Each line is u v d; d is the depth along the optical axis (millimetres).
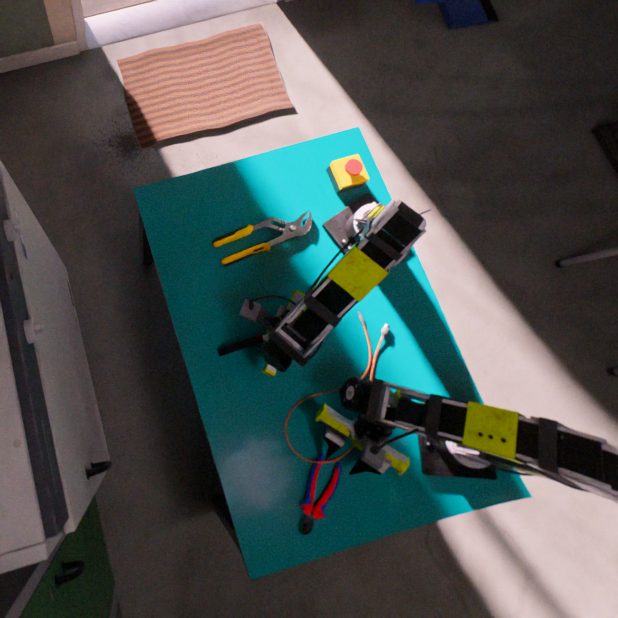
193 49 2425
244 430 1295
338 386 1320
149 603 1792
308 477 1260
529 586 1799
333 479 1243
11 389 791
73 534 1281
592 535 1840
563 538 1835
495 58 2382
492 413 960
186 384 1999
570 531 1841
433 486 1248
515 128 2278
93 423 1526
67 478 900
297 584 1798
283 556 1213
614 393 1961
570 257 2107
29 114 2354
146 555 1834
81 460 1112
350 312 1373
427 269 2106
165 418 1965
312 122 2309
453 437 990
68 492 876
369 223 1054
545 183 2201
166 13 2490
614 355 1998
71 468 965
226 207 1465
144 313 2080
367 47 2414
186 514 1869
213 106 2337
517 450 917
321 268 1408
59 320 1344
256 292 1393
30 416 791
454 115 2303
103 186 2244
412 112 2312
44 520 749
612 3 2448
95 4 2520
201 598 1793
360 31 2440
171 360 2026
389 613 1773
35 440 781
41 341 991
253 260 1419
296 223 1431
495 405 1951
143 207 1471
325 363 1337
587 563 1820
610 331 2023
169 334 2054
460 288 2081
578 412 1942
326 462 1251
